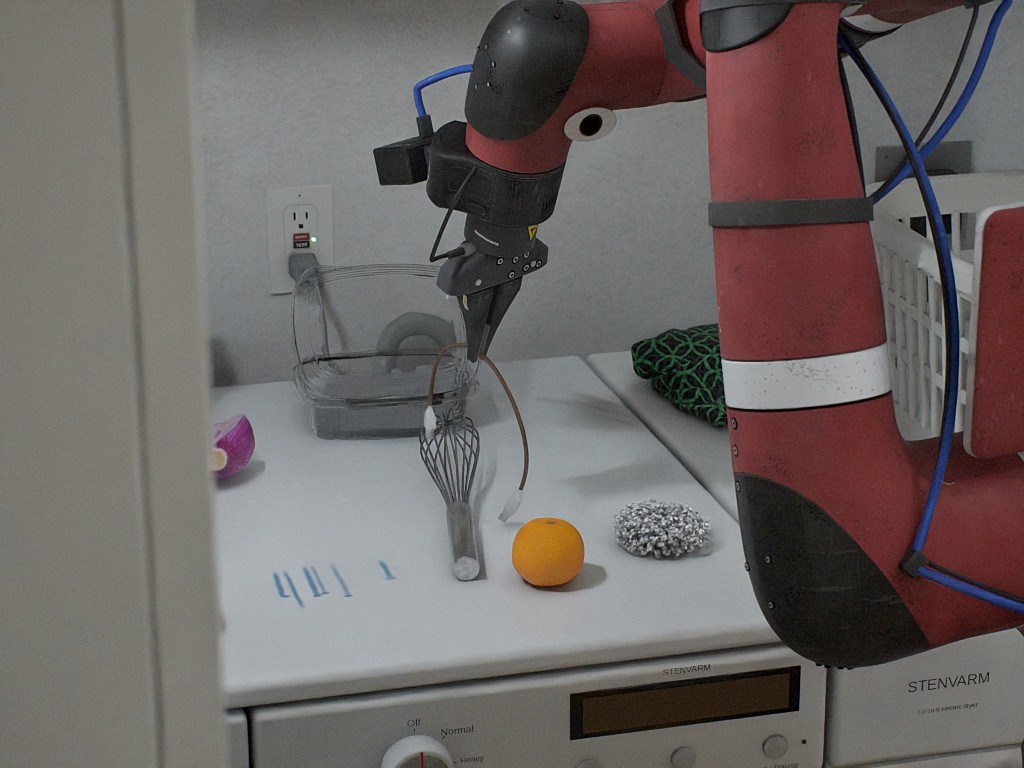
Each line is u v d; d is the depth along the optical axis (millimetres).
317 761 1820
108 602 635
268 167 2482
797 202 1484
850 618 1516
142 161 603
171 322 618
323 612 1909
